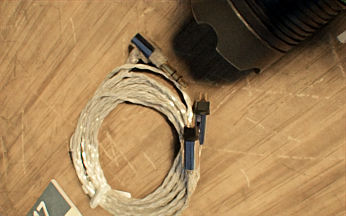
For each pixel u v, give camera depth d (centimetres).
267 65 13.3
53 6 20.2
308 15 11.6
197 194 18.2
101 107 19.5
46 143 22.6
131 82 18.2
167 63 16.9
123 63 18.7
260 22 11.8
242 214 17.3
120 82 18.5
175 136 18.1
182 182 17.7
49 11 20.4
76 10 19.5
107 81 18.6
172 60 17.4
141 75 17.7
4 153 24.9
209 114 16.5
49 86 21.5
